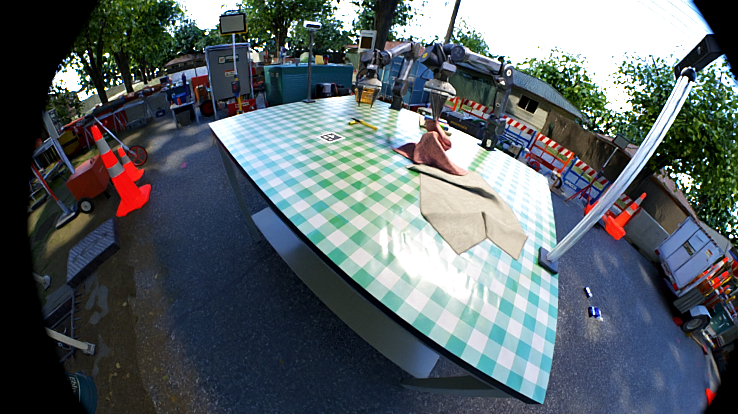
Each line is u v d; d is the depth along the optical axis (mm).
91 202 683
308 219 352
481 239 406
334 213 378
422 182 525
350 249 325
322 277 920
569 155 3322
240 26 1073
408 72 970
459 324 261
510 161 876
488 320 271
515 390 190
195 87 3274
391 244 351
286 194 388
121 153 964
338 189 434
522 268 367
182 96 2039
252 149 498
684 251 1270
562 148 3363
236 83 1419
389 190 469
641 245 2383
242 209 964
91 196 684
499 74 614
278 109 812
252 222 1072
